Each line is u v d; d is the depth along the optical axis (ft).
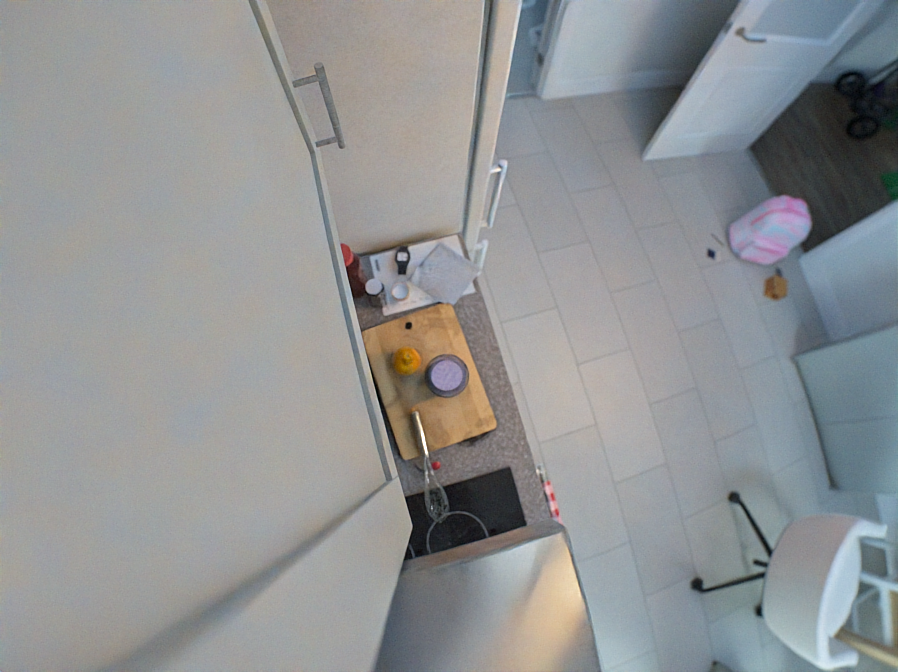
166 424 0.328
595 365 6.720
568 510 6.208
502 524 3.382
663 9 6.024
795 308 6.938
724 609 5.735
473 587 1.037
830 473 6.154
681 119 6.394
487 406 3.569
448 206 3.686
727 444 6.387
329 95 1.712
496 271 7.088
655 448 6.401
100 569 0.202
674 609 5.780
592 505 6.218
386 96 2.260
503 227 7.275
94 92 0.295
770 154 7.774
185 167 0.482
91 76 0.291
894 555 5.600
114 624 0.194
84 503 0.209
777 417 6.470
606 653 5.650
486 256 7.150
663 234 7.262
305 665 0.366
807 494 6.132
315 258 1.366
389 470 1.587
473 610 0.982
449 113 2.538
